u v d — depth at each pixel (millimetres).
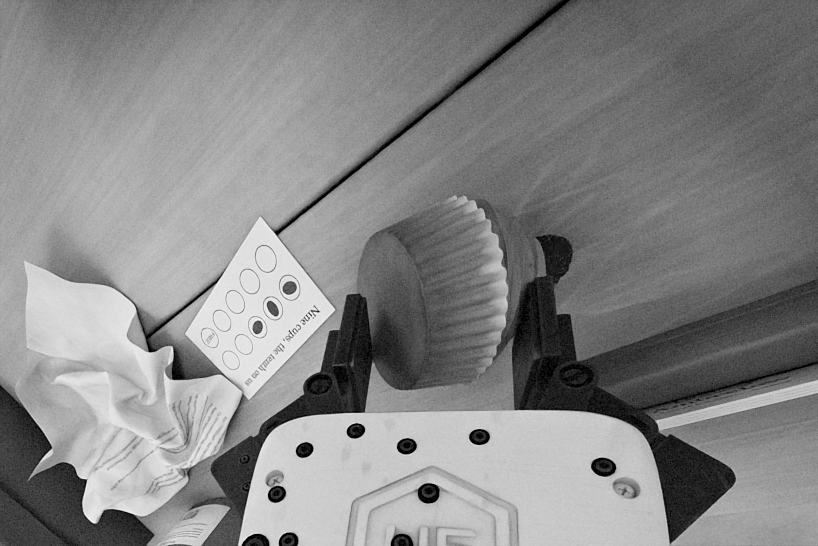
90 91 185
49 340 273
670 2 120
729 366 146
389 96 153
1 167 223
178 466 296
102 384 277
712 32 121
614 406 120
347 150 168
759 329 143
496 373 207
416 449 103
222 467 143
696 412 137
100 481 317
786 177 134
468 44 139
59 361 297
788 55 119
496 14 132
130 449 312
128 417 274
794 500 199
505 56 138
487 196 163
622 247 159
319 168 175
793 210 138
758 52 121
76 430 313
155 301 246
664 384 156
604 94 136
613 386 163
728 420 164
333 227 188
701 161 138
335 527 98
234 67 163
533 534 88
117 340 274
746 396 132
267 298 220
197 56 165
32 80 190
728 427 165
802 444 182
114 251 234
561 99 140
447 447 101
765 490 200
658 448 113
